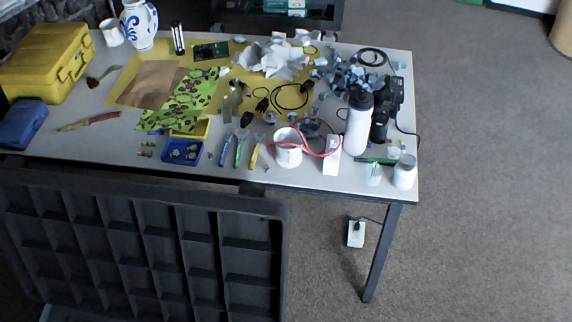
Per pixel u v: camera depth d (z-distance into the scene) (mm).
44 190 1385
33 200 1373
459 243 2173
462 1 3493
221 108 1619
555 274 2054
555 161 2479
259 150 1501
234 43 1851
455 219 2255
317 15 2986
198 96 1659
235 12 2974
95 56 1839
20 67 1580
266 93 1662
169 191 1282
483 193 2348
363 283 2063
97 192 1275
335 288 2052
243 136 1525
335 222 2258
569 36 2974
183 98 1654
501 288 2025
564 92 2851
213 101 1643
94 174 2464
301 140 1431
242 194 1313
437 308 1981
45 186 1294
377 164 1456
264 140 1526
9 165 1401
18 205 1458
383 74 1725
